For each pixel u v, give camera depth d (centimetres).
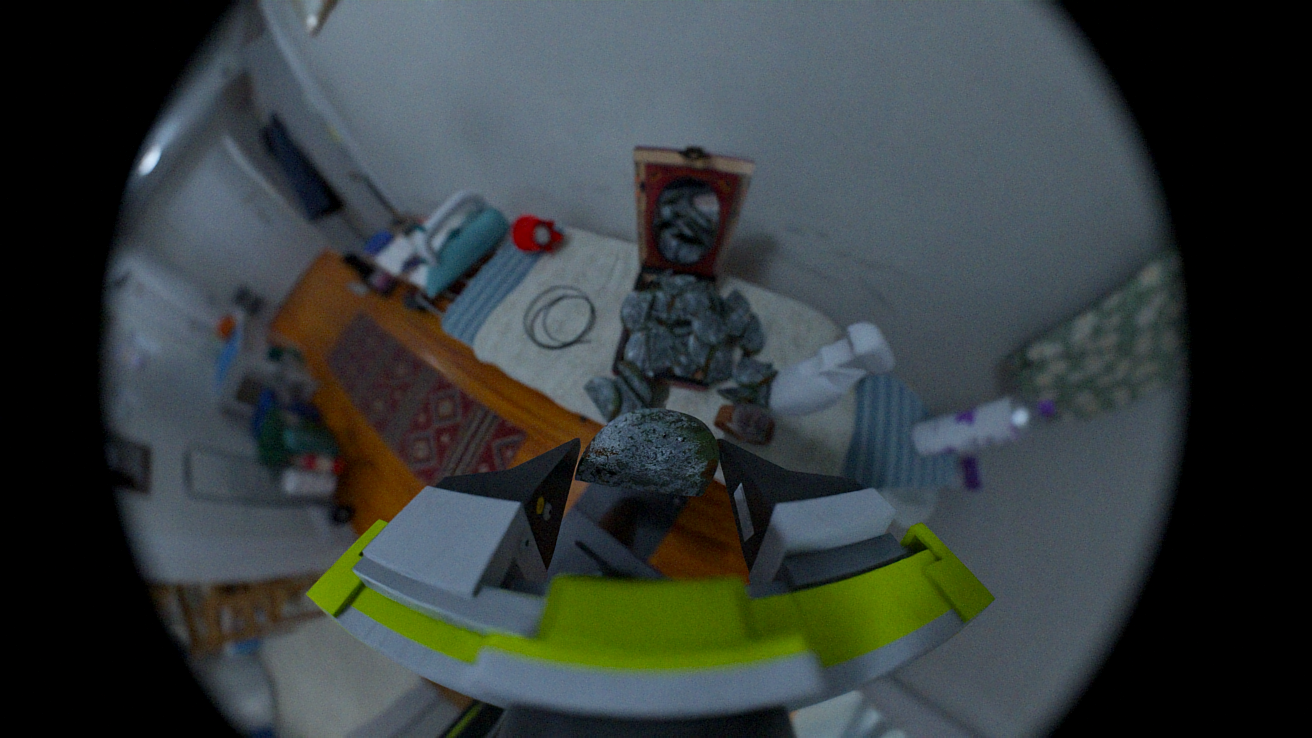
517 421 125.2
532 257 51.4
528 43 24.3
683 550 99.3
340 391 133.0
